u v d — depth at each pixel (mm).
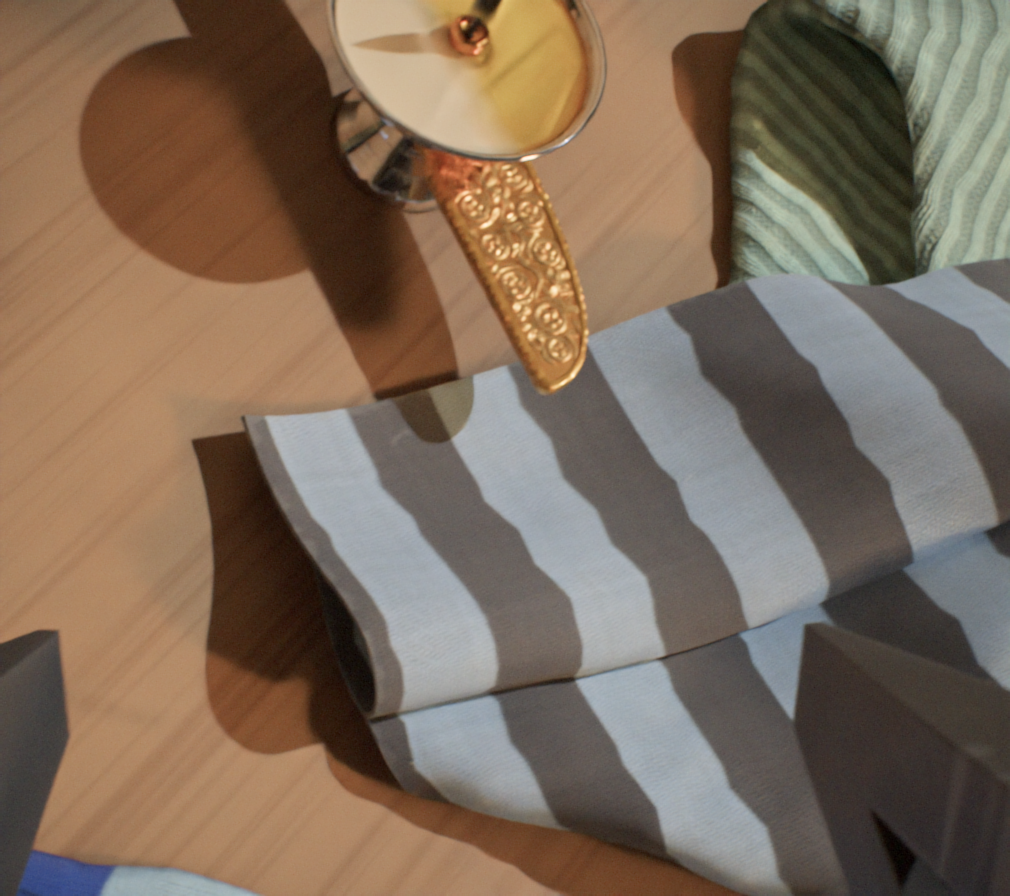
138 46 283
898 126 324
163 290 268
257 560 256
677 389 283
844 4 310
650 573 264
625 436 280
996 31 315
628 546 267
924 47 308
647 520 271
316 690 252
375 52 262
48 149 270
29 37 276
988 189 312
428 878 247
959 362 280
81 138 273
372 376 275
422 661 241
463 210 271
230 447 262
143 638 246
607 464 277
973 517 273
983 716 119
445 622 244
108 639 244
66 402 255
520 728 251
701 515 273
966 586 269
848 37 328
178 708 244
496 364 284
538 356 266
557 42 275
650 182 309
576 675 258
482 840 252
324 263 279
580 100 272
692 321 287
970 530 274
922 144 306
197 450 260
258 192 280
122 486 253
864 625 270
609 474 276
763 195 310
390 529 257
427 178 273
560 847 256
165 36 285
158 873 231
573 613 255
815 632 141
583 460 277
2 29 275
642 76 318
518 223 274
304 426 263
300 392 269
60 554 246
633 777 250
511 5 275
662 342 285
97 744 238
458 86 265
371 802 249
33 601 242
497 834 253
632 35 321
